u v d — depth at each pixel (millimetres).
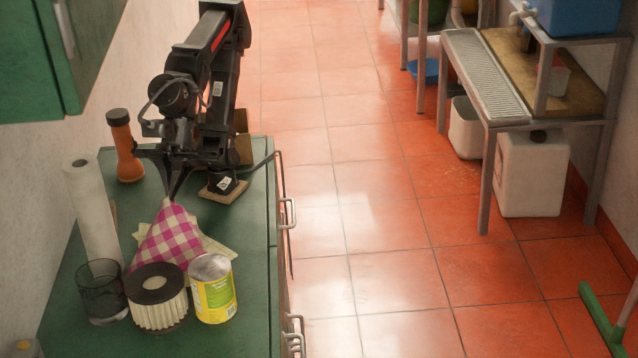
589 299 2520
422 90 3666
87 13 872
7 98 802
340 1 5110
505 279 2702
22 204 1321
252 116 3820
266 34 4701
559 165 2842
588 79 2847
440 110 3517
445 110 3521
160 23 2941
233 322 1333
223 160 1568
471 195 3144
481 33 3287
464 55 3085
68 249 1534
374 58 4321
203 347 1287
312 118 3769
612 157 2734
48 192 1462
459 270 2755
